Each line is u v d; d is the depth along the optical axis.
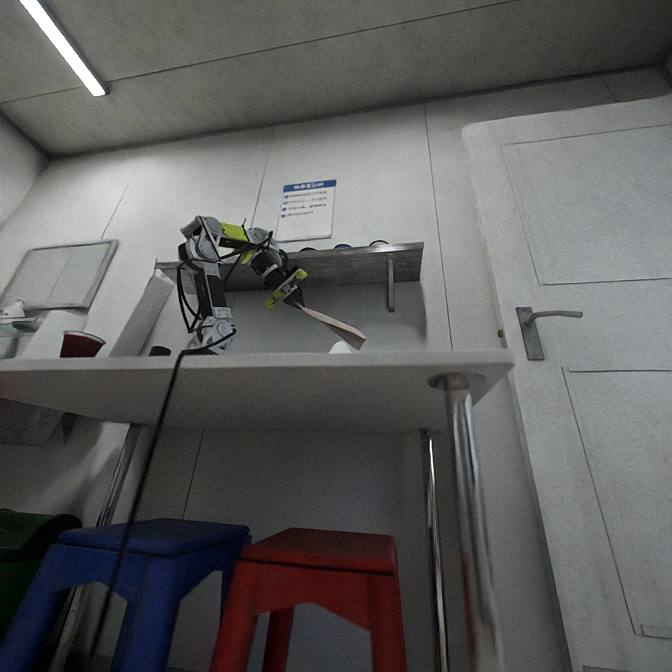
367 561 0.450
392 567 0.443
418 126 1.701
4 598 0.813
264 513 0.984
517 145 1.230
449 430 0.447
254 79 1.751
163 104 1.893
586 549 0.665
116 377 0.561
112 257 1.653
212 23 1.542
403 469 0.973
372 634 0.408
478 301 1.181
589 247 0.979
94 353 0.628
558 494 0.715
